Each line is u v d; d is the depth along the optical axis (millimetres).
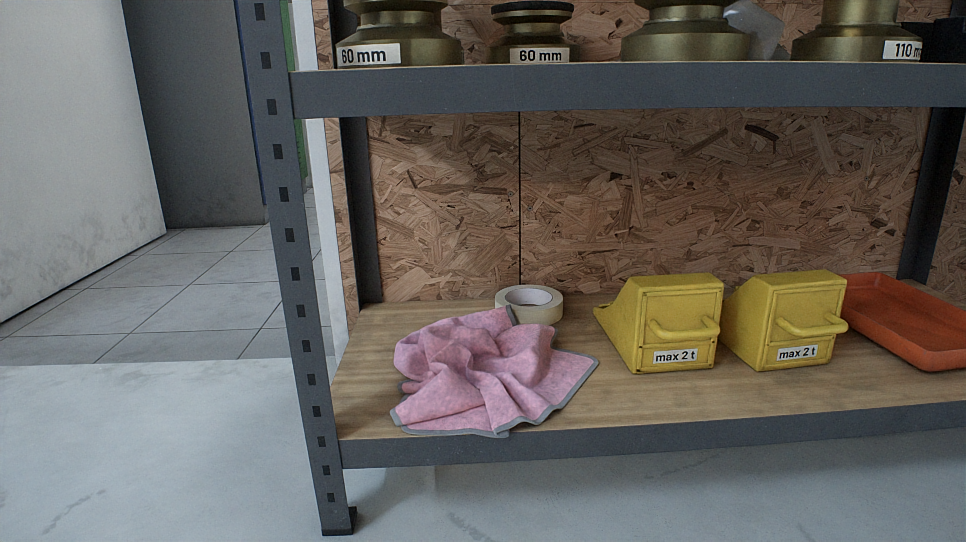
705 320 689
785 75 496
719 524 648
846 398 648
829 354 716
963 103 511
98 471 759
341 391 699
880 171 942
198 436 838
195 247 1814
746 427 626
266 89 478
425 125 882
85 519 671
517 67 484
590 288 991
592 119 891
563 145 903
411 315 917
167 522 669
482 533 649
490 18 833
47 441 824
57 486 728
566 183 925
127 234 1741
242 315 1275
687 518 659
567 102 496
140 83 1879
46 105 1395
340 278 963
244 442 823
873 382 678
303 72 477
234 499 708
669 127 901
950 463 722
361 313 930
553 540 636
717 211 953
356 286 926
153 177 1894
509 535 645
